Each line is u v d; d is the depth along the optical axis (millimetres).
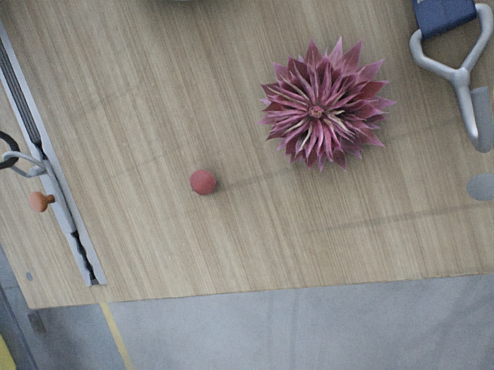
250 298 1305
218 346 1474
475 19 163
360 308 1086
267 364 1359
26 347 1765
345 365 1176
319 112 183
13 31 341
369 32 186
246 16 218
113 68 287
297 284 256
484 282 889
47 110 349
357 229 221
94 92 307
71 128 338
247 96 233
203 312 1461
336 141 179
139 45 267
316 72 176
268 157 238
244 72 229
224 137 252
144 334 1729
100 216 355
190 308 1496
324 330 1178
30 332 2436
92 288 403
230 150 252
